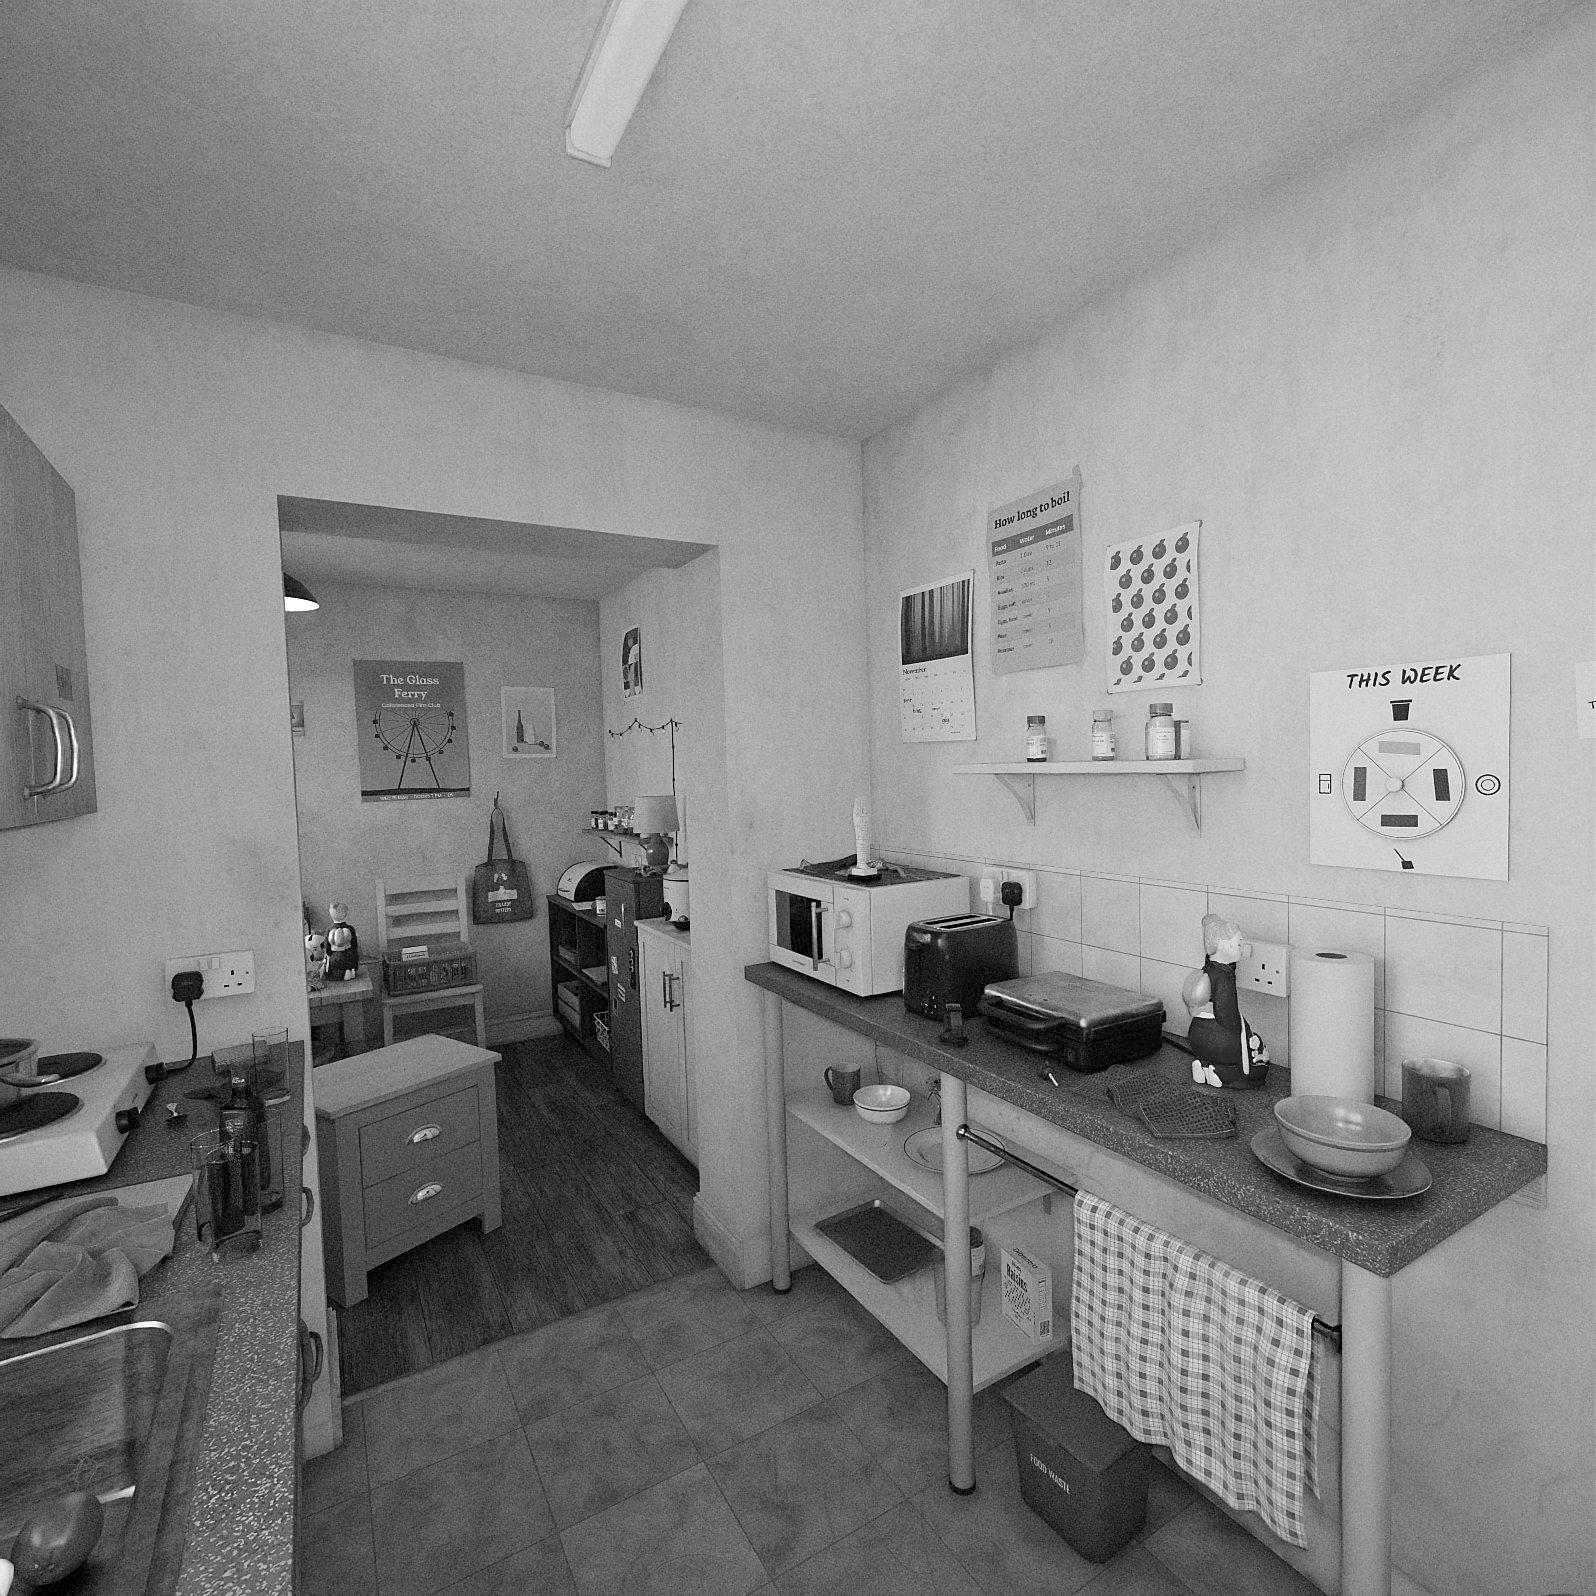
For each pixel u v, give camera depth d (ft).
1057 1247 6.391
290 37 3.463
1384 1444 3.247
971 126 4.066
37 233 4.647
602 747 15.495
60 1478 2.703
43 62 3.547
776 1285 7.584
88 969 5.215
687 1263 8.081
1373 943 4.343
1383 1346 3.227
